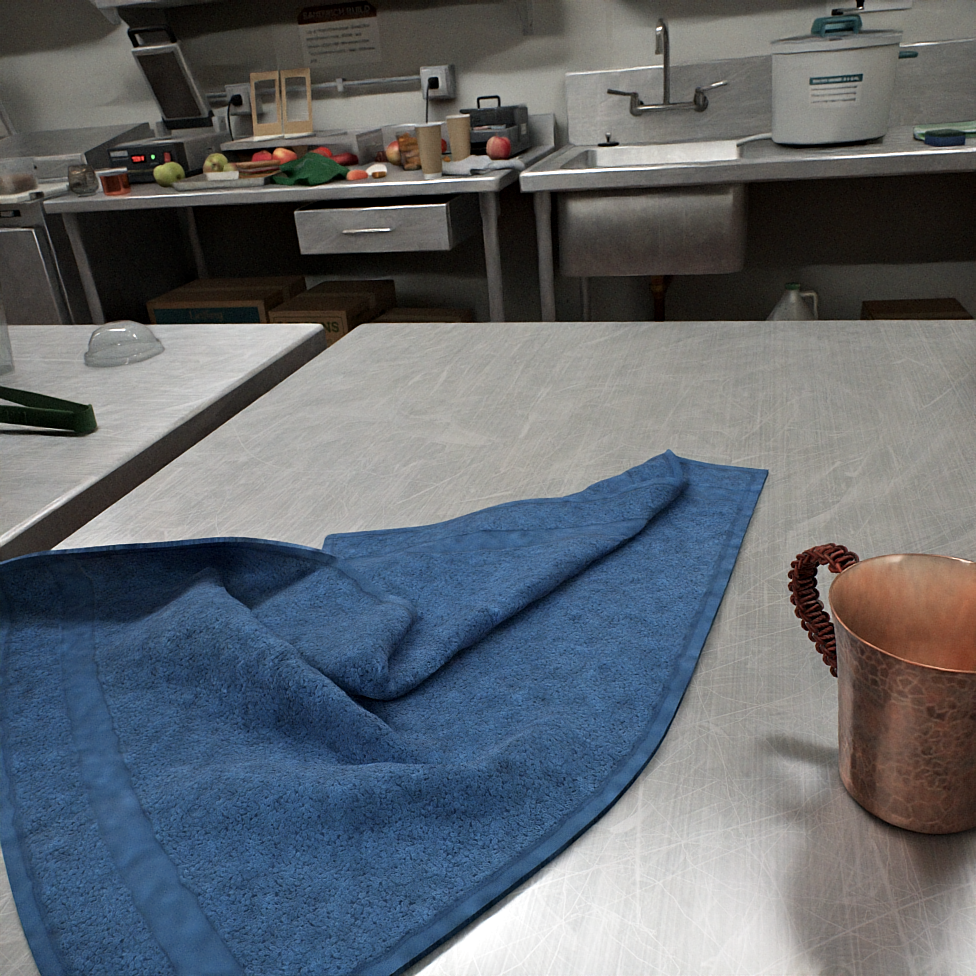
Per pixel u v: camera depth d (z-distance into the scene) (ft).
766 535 1.988
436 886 1.210
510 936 1.146
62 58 11.367
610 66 9.669
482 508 2.224
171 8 10.708
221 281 11.067
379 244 8.587
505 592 1.767
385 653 1.579
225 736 1.521
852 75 7.535
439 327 3.736
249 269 11.941
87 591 1.980
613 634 1.687
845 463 2.275
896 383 2.734
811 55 7.573
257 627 1.624
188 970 1.128
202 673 1.622
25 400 3.178
